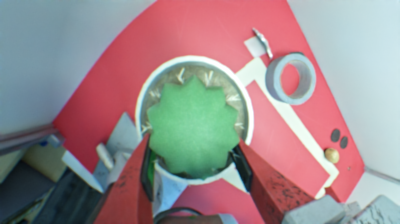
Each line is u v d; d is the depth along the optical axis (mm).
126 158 98
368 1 226
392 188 622
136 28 107
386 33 250
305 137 427
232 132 56
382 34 257
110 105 84
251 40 282
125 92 113
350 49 325
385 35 254
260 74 310
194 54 207
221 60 246
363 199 639
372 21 250
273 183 58
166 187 166
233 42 256
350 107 476
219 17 225
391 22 230
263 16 289
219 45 238
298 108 397
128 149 110
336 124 520
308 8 307
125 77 109
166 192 164
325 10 288
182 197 197
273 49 322
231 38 252
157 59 157
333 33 321
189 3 175
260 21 287
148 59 143
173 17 161
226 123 52
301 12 326
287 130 380
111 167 58
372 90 371
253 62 294
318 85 437
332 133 502
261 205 56
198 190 226
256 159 69
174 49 178
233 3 237
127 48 102
